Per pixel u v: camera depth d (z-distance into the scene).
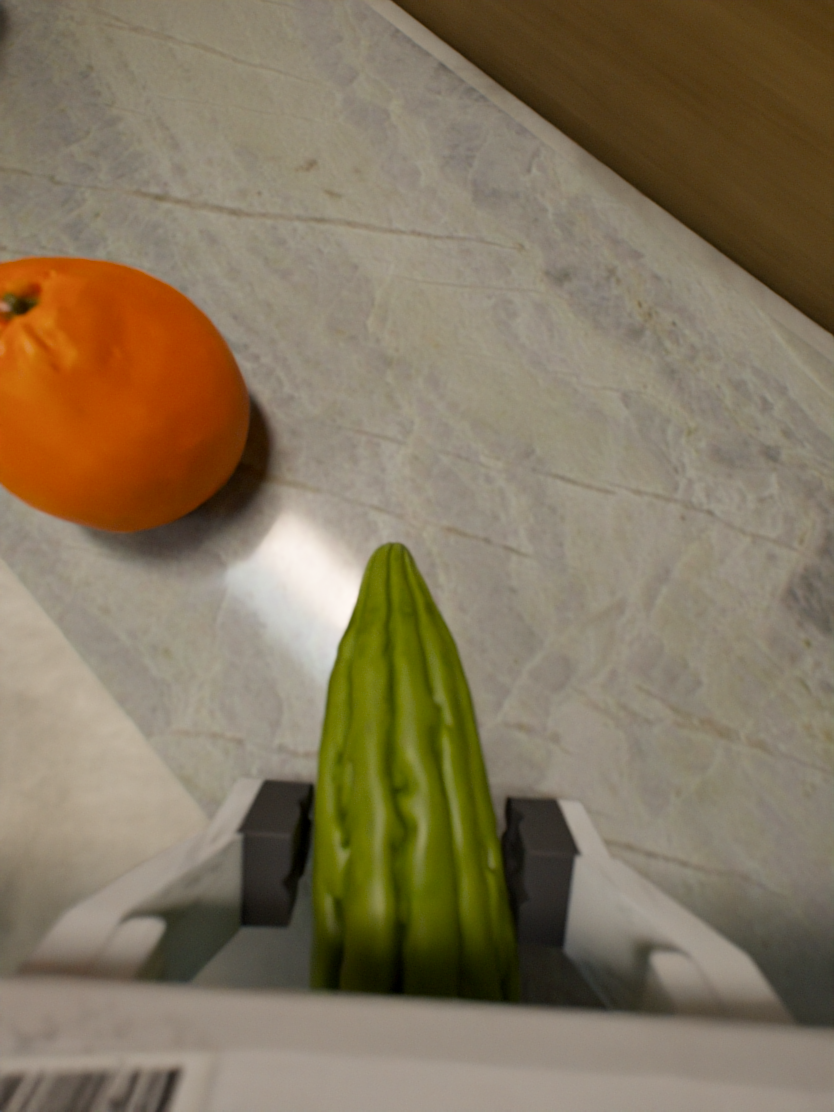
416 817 0.079
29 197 0.153
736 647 0.124
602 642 0.123
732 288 0.156
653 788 0.114
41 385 0.081
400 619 0.098
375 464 0.134
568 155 0.170
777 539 0.133
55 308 0.081
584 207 0.162
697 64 0.137
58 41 0.171
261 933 0.104
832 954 0.107
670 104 0.147
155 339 0.092
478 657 0.121
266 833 0.080
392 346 0.144
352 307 0.147
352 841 0.079
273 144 0.163
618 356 0.147
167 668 0.117
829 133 0.127
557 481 0.135
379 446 0.135
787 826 0.114
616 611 0.125
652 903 0.071
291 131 0.165
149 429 0.091
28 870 0.105
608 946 0.074
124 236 0.150
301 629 0.121
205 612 0.121
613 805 0.113
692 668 0.122
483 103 0.173
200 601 0.121
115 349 0.087
